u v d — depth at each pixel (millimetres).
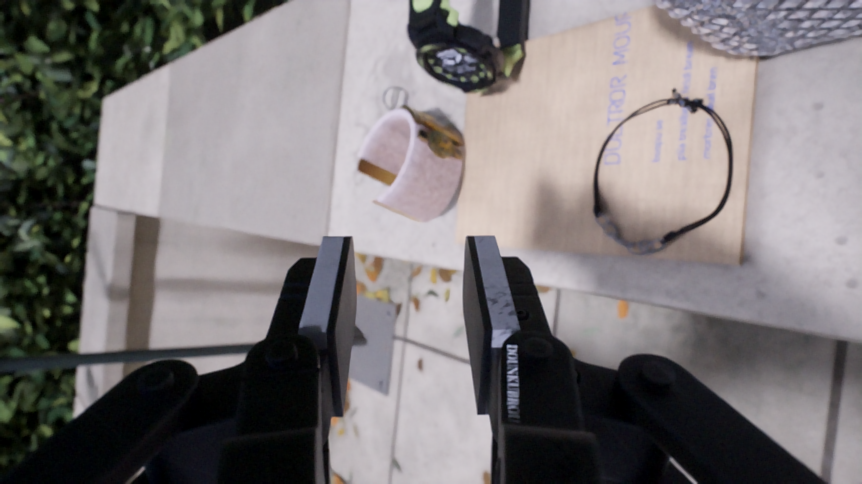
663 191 267
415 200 353
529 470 68
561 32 319
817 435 677
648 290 277
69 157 1578
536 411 83
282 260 1470
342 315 110
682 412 83
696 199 255
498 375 96
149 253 1257
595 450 71
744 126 242
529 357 91
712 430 80
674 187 263
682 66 264
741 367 745
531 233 326
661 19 273
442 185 356
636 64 282
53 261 1520
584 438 73
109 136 1262
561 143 314
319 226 526
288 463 69
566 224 308
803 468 75
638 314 860
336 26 524
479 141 363
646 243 272
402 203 354
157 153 956
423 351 1236
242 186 671
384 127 390
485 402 110
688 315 802
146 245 1252
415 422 1242
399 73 445
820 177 225
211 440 88
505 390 86
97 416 81
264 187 623
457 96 391
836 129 222
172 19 1472
